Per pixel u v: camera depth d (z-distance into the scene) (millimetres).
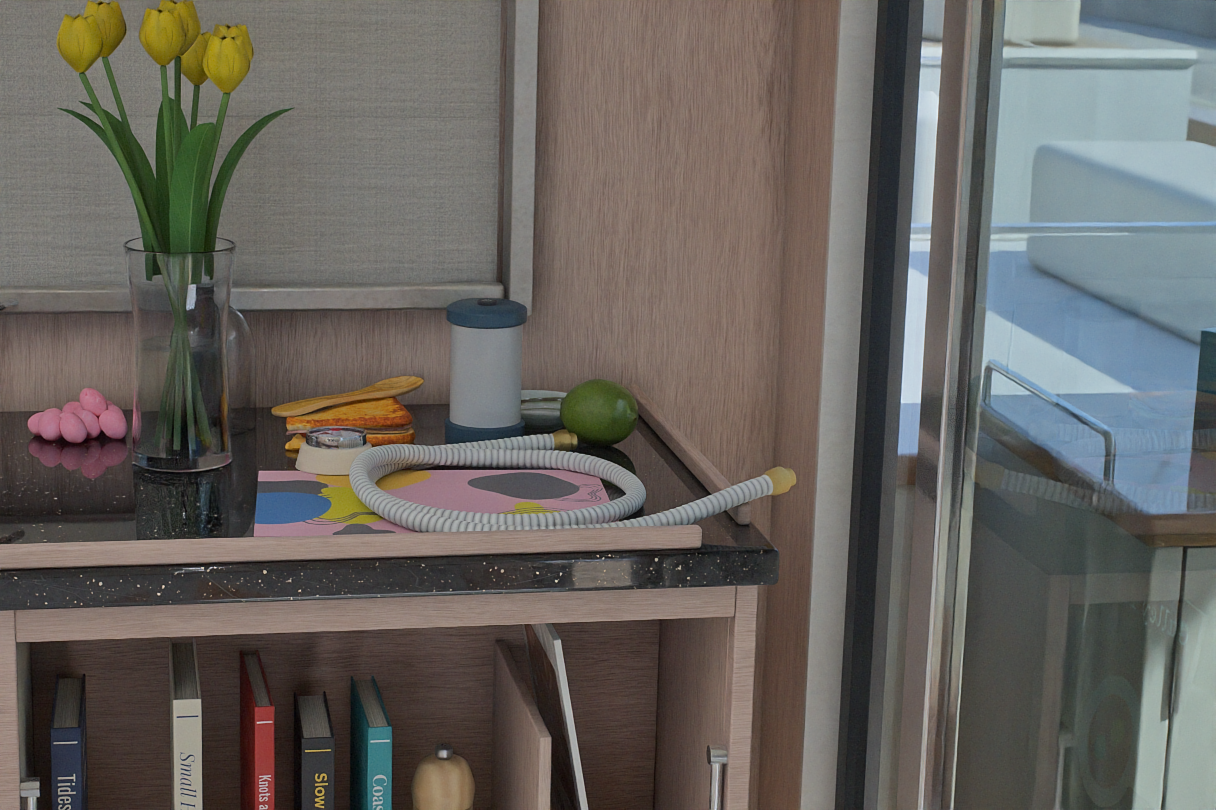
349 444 2038
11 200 2176
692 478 2066
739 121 2314
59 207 2185
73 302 2190
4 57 2148
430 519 1858
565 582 1834
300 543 1791
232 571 1780
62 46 1911
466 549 1818
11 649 1779
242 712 2033
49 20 2148
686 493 2017
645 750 2176
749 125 2317
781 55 2307
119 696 2067
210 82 2189
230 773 2103
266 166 2214
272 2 2183
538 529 1834
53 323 2229
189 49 2065
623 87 2284
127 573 1765
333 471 2029
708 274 2343
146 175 2045
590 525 1855
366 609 1826
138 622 1793
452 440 2134
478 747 2144
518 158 2227
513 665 2060
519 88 2212
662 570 1847
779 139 2326
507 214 2260
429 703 2125
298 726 1979
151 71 2176
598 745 2166
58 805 1908
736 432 2386
